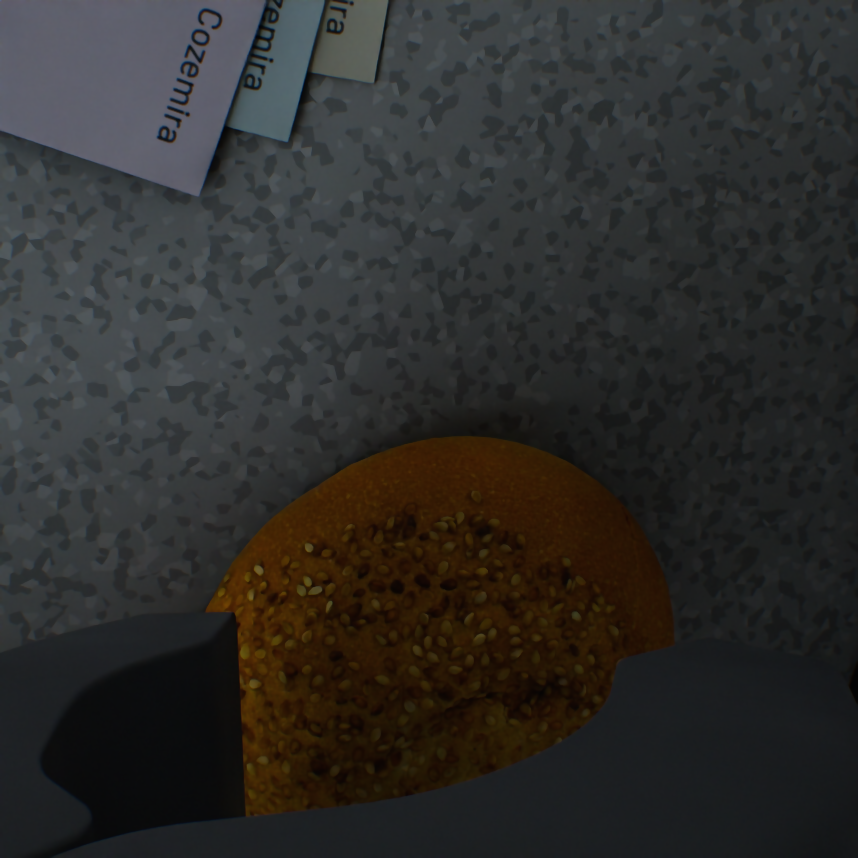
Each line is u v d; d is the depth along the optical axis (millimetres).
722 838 130
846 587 294
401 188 254
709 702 163
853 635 297
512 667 242
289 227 252
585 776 141
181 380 254
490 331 264
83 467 254
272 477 262
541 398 270
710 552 285
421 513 243
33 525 255
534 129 257
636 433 276
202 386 255
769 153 268
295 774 243
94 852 129
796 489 286
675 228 267
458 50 251
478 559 241
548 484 251
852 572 294
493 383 267
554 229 262
